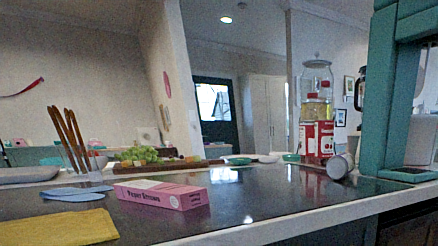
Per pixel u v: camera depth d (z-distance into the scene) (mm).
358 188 601
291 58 3521
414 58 655
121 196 508
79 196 528
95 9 3498
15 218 405
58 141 4005
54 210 444
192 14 3660
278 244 454
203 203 472
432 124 908
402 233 762
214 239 347
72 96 4041
